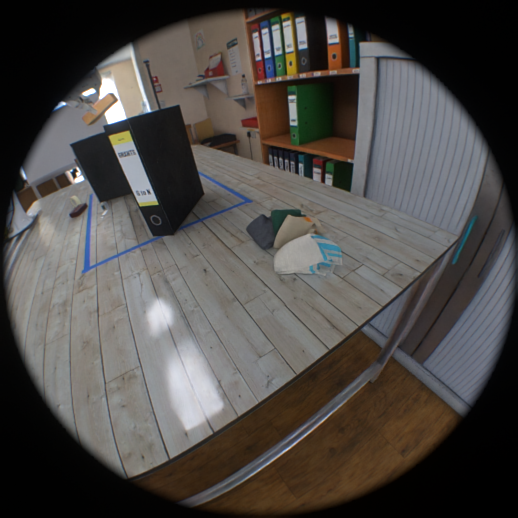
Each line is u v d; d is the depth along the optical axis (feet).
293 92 3.631
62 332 1.356
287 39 3.113
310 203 2.273
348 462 2.646
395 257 1.510
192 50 7.633
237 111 7.241
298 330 1.184
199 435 0.853
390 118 2.140
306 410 3.270
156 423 0.900
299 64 3.221
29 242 2.626
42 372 1.118
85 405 0.971
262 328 1.222
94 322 1.398
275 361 1.070
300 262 1.528
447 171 1.913
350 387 2.811
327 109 4.088
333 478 2.522
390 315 3.440
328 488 2.430
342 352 3.911
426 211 2.281
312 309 1.275
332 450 2.801
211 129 9.051
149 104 7.921
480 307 2.128
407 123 2.020
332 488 2.421
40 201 4.254
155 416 0.924
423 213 2.321
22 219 2.864
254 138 7.114
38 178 6.629
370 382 3.417
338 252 1.600
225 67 6.560
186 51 7.549
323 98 3.914
